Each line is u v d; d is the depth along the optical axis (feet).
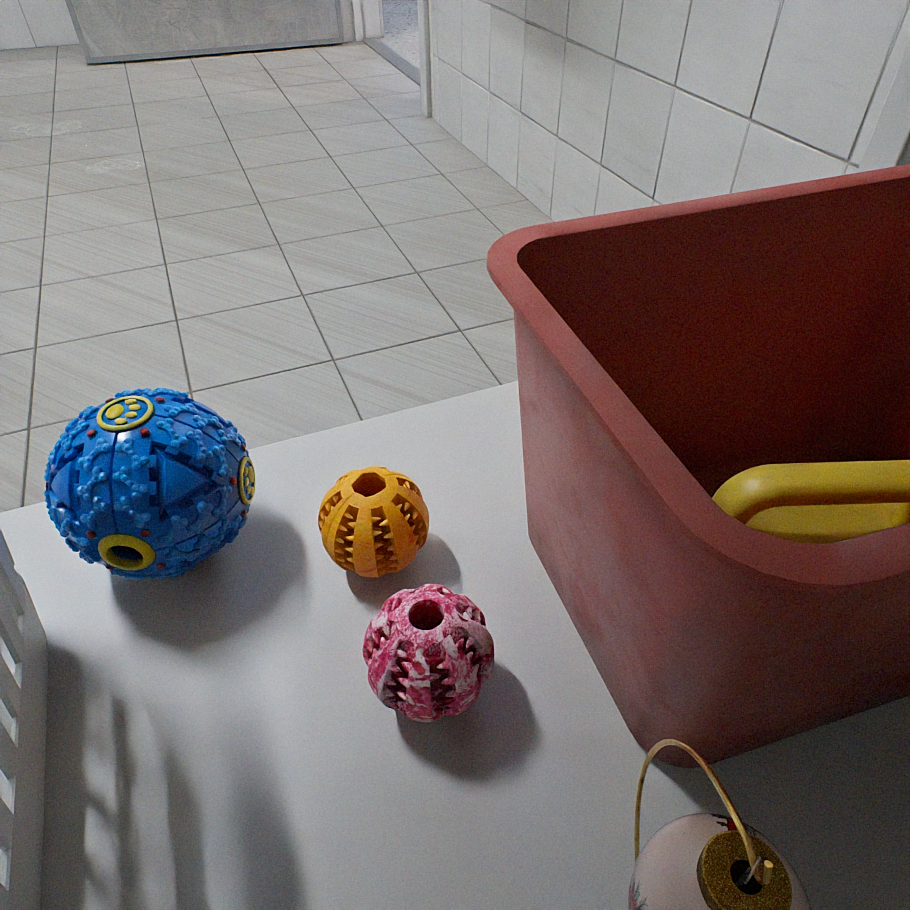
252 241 4.261
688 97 3.012
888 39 2.158
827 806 1.111
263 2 7.390
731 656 0.835
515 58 4.328
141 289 3.835
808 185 1.300
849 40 2.274
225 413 3.021
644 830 1.087
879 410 1.619
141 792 1.140
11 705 1.051
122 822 1.107
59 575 1.469
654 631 0.943
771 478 1.254
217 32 7.428
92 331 3.522
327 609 1.396
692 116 3.018
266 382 3.186
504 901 1.019
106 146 5.516
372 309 3.654
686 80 2.997
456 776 1.150
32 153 5.405
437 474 1.680
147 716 1.235
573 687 1.264
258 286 3.847
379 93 6.518
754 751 1.176
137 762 1.176
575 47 3.701
